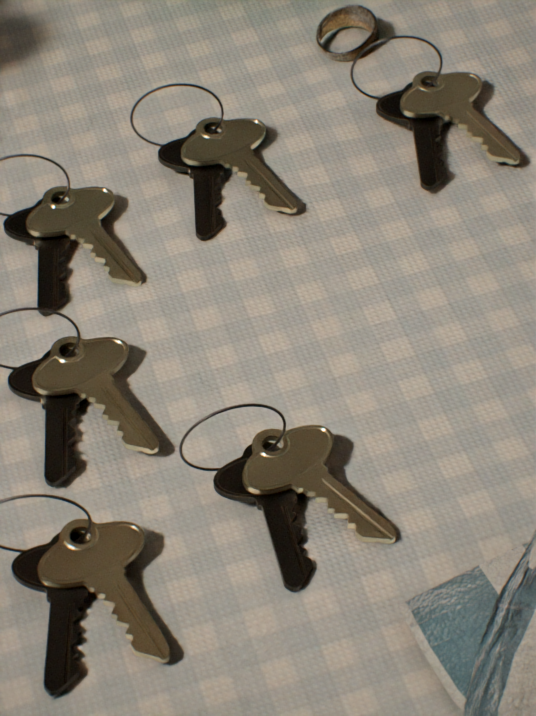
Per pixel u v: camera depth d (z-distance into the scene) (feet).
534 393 1.851
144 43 2.283
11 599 1.737
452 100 2.123
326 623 1.689
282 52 2.245
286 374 1.900
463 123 2.097
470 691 1.423
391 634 1.675
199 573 1.733
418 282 1.969
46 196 2.074
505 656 1.420
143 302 1.973
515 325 1.914
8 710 1.656
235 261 2.007
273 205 2.039
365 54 2.209
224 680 1.659
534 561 1.460
